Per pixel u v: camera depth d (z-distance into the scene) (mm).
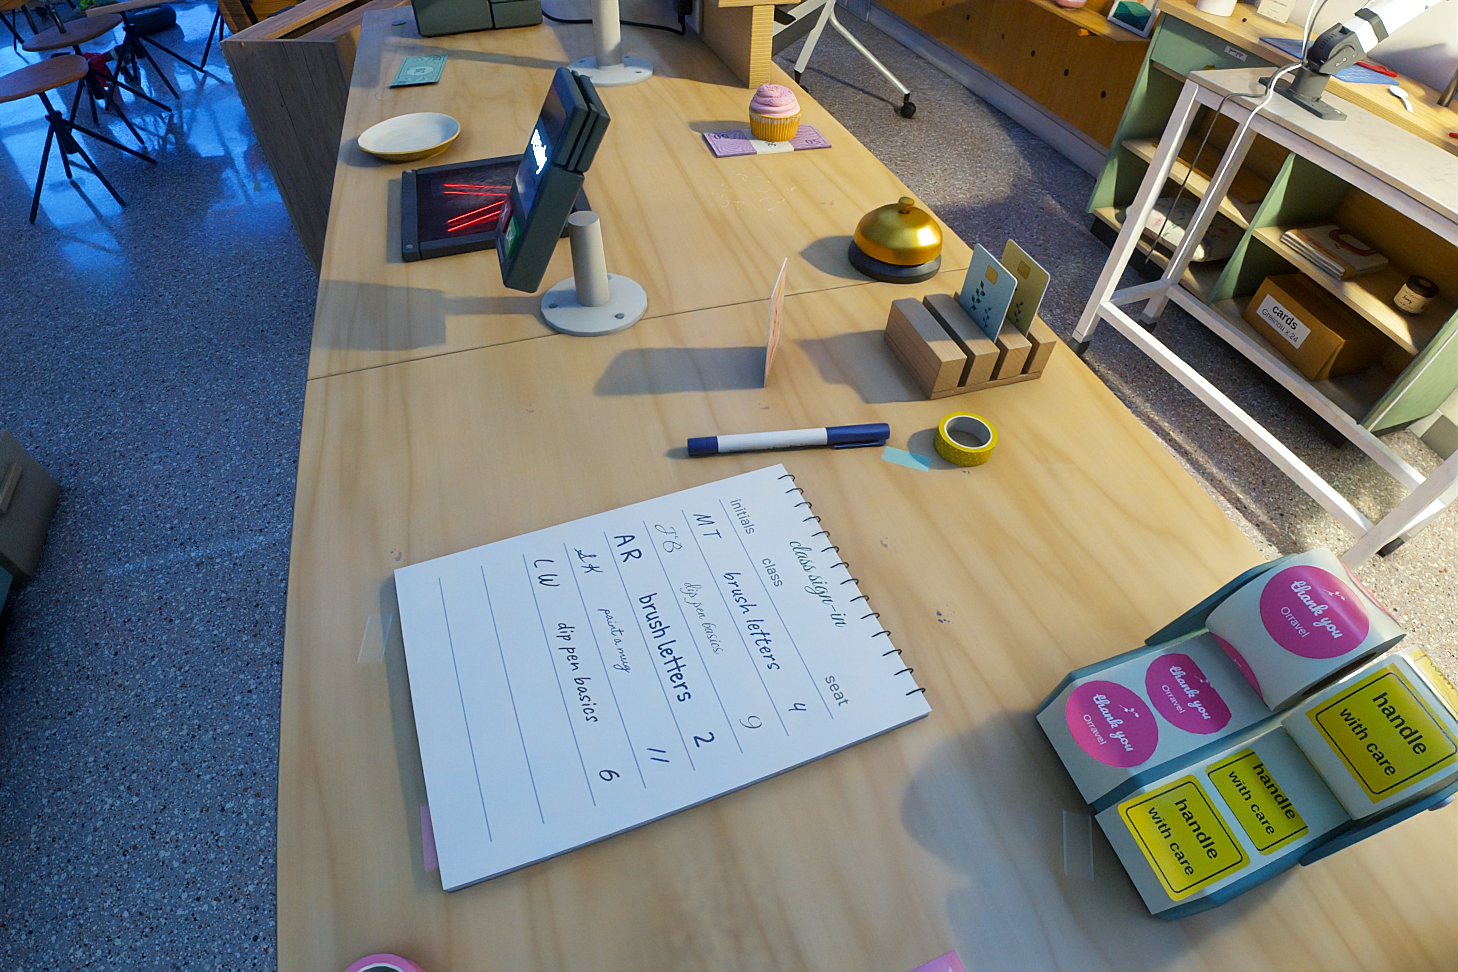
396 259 661
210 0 4626
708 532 449
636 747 358
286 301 2132
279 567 1494
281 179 1701
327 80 1468
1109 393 559
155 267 2265
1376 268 1765
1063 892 322
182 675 1319
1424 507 1255
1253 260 1992
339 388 541
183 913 1043
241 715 1273
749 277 650
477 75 985
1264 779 307
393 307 611
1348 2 1728
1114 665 346
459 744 356
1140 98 2139
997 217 2558
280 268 2253
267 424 1778
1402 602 1495
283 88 1503
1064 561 450
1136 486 494
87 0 2874
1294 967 296
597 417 526
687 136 849
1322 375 1842
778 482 478
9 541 1393
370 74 995
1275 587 306
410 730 368
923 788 356
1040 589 436
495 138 840
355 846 328
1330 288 1719
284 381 1888
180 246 2352
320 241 1831
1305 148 1264
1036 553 454
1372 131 1278
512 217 526
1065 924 313
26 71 2312
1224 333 1826
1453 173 1175
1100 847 336
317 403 530
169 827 1130
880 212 643
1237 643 320
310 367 557
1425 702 260
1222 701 333
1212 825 293
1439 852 327
